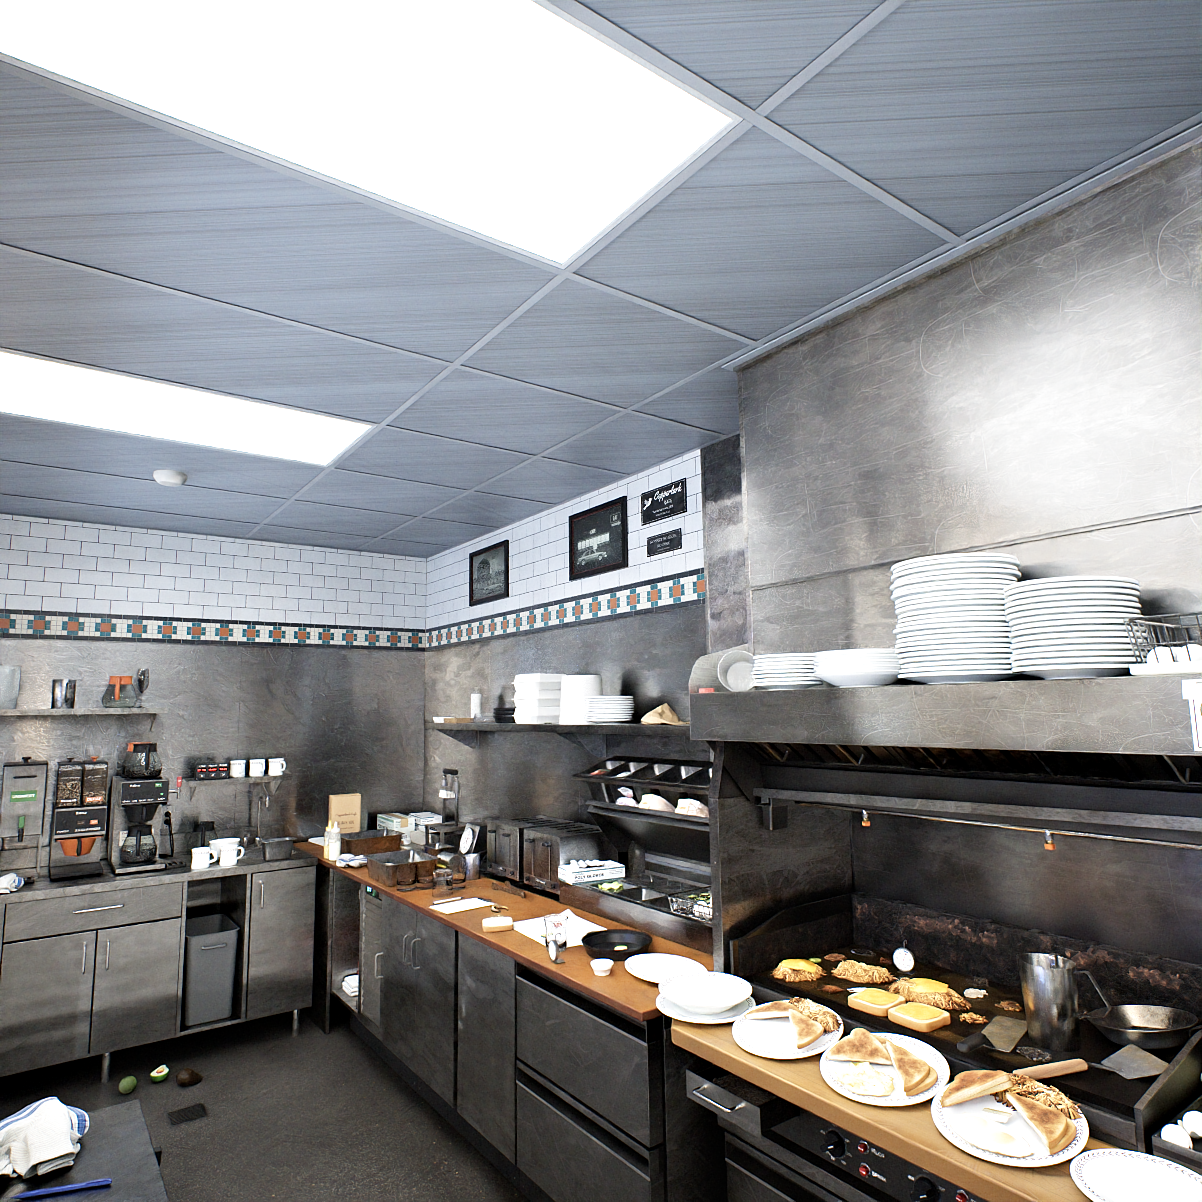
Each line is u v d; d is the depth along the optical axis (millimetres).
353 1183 2793
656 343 2332
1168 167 1552
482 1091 2720
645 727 2961
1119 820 1541
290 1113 3290
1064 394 1688
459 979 2911
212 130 1456
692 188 1639
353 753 5065
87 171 1558
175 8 1204
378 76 1339
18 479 3558
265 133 1466
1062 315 1701
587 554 3889
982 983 2061
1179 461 1508
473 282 1984
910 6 1219
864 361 2107
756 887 2293
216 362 2410
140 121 1423
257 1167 2901
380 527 4595
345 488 3786
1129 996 1832
